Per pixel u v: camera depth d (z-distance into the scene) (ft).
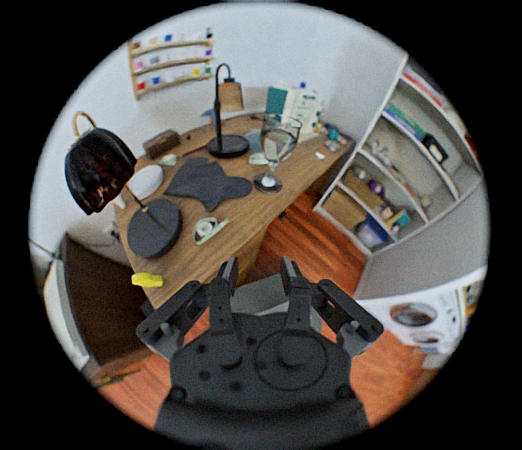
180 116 1.343
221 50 0.728
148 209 0.843
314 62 1.505
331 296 0.238
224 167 1.242
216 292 0.263
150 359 1.616
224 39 0.551
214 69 0.995
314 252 3.584
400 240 2.362
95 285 0.877
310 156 1.551
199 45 0.500
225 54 0.824
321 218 4.160
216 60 0.863
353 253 3.714
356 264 3.548
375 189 2.576
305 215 4.125
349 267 3.479
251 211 1.036
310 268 3.360
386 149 1.979
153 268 0.737
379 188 2.505
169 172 1.153
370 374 1.679
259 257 3.353
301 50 1.158
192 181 1.082
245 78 1.426
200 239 0.885
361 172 2.646
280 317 0.207
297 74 1.858
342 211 3.478
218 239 0.902
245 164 1.294
